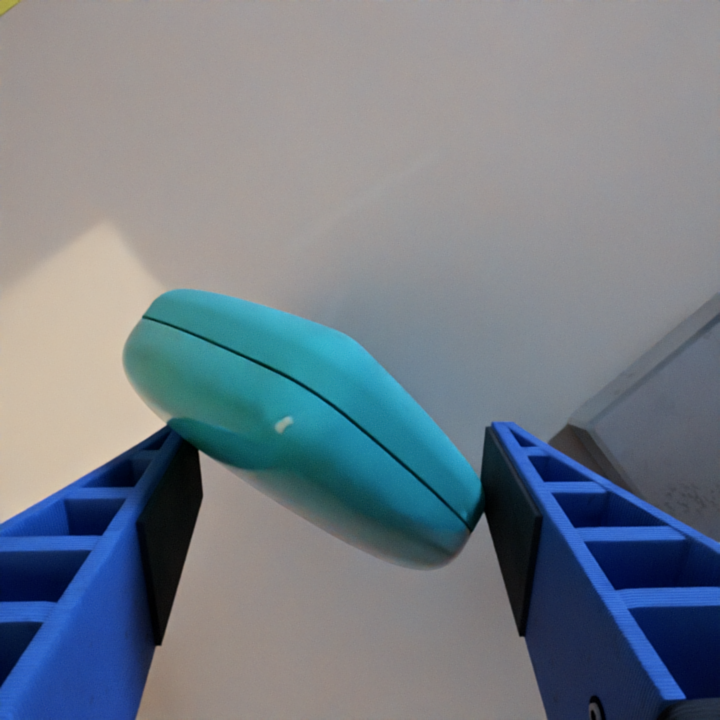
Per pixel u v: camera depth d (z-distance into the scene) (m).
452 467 0.089
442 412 0.189
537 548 0.085
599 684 0.065
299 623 0.188
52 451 0.178
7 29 0.171
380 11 0.182
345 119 0.182
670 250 0.194
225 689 0.186
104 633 0.070
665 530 0.079
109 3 0.174
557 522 0.080
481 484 0.105
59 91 0.173
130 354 0.097
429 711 0.193
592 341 0.193
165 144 0.177
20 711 0.052
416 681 0.192
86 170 0.175
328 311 0.184
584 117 0.189
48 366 0.177
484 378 0.190
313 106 0.181
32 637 0.062
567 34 0.188
